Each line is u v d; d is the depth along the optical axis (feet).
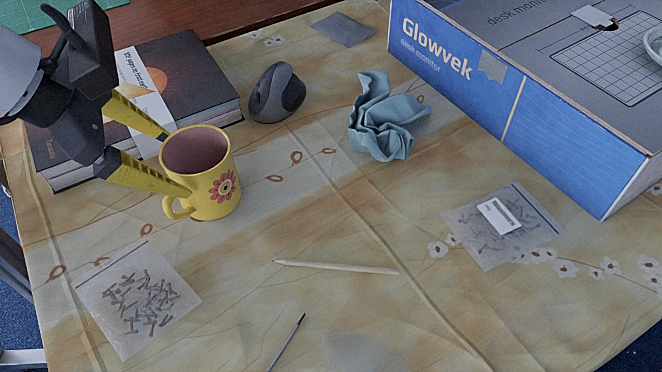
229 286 1.869
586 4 2.326
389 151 2.179
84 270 1.919
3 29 1.320
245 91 2.623
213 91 2.373
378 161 2.280
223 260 1.944
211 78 2.439
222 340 1.731
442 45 2.393
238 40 2.919
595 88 1.924
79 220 2.079
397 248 1.970
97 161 1.508
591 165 1.941
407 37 2.611
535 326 1.747
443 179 2.203
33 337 4.261
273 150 2.335
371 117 2.249
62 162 2.082
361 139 2.179
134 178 1.598
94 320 1.782
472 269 1.903
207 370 1.663
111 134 2.186
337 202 2.126
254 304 1.819
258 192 2.168
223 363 1.678
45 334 1.745
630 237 1.989
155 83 2.418
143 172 1.602
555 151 2.072
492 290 1.844
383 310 1.797
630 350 4.119
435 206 2.105
